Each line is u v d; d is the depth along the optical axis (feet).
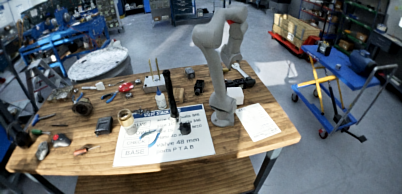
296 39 10.082
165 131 2.532
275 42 12.478
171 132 2.515
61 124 2.655
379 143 4.769
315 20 14.465
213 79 1.998
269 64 9.735
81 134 2.482
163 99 2.826
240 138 2.386
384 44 6.718
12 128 3.941
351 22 10.222
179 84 3.489
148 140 2.403
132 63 10.593
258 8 23.408
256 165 4.929
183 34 14.359
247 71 3.783
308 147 5.222
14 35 15.714
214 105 2.467
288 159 4.968
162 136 2.458
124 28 17.918
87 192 3.552
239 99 2.870
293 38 10.378
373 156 4.418
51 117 2.805
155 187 3.819
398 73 7.056
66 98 3.211
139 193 3.675
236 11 1.837
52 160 2.031
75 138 2.409
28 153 2.067
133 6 22.784
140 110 2.742
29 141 2.152
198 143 2.346
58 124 2.653
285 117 2.644
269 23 16.781
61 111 2.948
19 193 3.473
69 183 4.318
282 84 8.136
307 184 4.213
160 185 3.864
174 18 15.896
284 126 2.499
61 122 2.697
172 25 16.908
